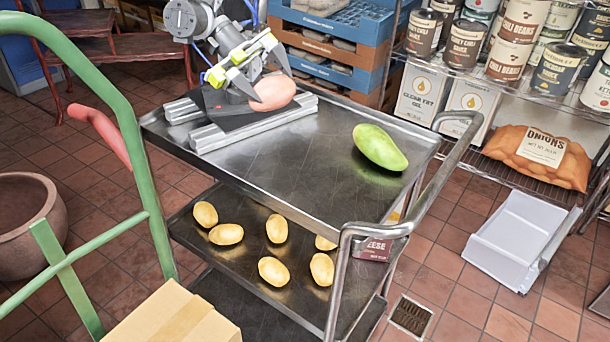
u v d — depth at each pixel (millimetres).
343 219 770
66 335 1491
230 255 1122
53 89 2329
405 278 1753
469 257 1831
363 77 2091
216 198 1284
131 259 1752
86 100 2662
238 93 708
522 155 2017
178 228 1184
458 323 1609
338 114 1044
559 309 1682
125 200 2010
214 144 898
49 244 627
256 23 780
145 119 963
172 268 871
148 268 1722
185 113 975
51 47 514
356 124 1014
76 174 2131
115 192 2048
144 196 723
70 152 2262
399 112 2408
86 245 685
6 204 1758
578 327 1626
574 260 1880
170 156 2282
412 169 893
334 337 961
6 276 1547
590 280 1800
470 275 1784
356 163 898
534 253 1887
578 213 1785
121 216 1931
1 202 1744
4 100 2609
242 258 1116
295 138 956
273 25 2243
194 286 1441
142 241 1827
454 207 2097
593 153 2209
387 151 863
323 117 1030
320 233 758
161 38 2526
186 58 2403
